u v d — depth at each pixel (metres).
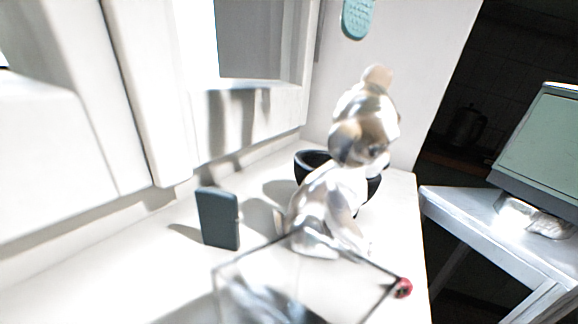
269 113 0.412
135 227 0.251
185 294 0.203
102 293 0.187
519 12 1.158
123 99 0.188
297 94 0.497
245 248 0.265
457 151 1.466
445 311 1.907
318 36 0.493
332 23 0.503
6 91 0.135
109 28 0.166
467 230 0.573
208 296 0.207
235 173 0.402
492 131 1.632
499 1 1.110
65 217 0.177
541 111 0.495
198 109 0.263
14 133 0.140
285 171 0.456
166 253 0.234
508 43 1.370
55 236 0.194
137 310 0.183
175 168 0.241
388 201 0.457
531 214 0.550
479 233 0.551
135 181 0.219
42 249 0.189
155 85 0.195
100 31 0.162
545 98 0.486
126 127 0.197
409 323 0.235
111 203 0.228
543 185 0.520
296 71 0.498
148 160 0.221
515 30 1.334
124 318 0.177
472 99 1.553
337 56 0.534
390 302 0.251
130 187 0.217
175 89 0.213
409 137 0.599
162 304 0.192
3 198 0.144
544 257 0.477
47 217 0.167
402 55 0.509
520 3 1.096
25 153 0.147
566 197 0.494
